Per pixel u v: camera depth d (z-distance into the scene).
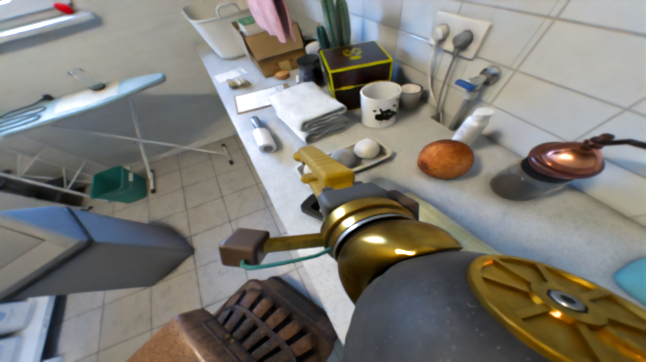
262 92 0.855
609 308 0.050
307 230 0.473
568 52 0.338
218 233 1.450
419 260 0.077
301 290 1.166
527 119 0.450
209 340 0.582
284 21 0.487
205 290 1.235
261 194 1.602
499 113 0.496
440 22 0.479
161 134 1.801
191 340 0.567
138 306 1.232
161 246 1.170
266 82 0.910
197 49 1.272
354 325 0.069
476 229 0.425
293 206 0.516
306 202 0.449
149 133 1.751
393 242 0.088
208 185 1.730
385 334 0.055
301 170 0.572
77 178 1.864
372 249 0.092
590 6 0.293
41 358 1.138
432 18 0.499
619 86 0.313
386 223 0.106
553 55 0.355
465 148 0.419
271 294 0.923
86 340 1.161
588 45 0.315
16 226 0.741
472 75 0.497
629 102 0.314
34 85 1.222
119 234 1.037
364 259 0.094
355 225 0.118
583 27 0.309
